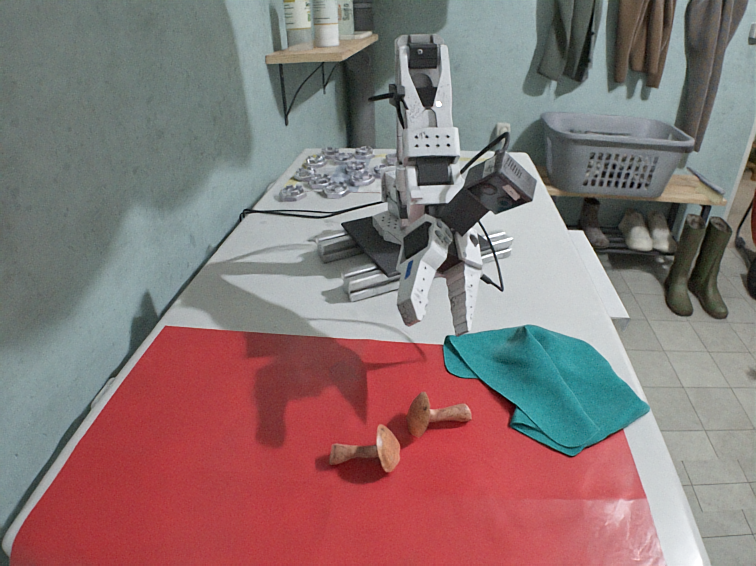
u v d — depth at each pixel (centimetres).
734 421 133.6
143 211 64.0
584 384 41.8
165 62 65.7
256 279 59.8
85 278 52.4
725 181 205.8
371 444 37.5
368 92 194.2
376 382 43.6
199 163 79.6
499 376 43.4
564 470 34.5
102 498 32.3
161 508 32.0
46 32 41.8
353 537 30.5
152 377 44.2
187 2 69.5
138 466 35.1
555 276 59.0
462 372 44.3
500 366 44.3
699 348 165.1
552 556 28.6
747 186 316.2
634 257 225.6
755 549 96.8
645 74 185.1
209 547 29.4
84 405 52.2
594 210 209.2
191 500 32.7
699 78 172.5
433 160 41.8
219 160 87.4
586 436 36.1
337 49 110.1
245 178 100.6
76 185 49.8
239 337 49.6
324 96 166.4
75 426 50.4
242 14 91.1
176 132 71.2
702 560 27.0
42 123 43.4
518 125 206.1
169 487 33.6
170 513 31.6
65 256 48.7
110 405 40.8
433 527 31.0
